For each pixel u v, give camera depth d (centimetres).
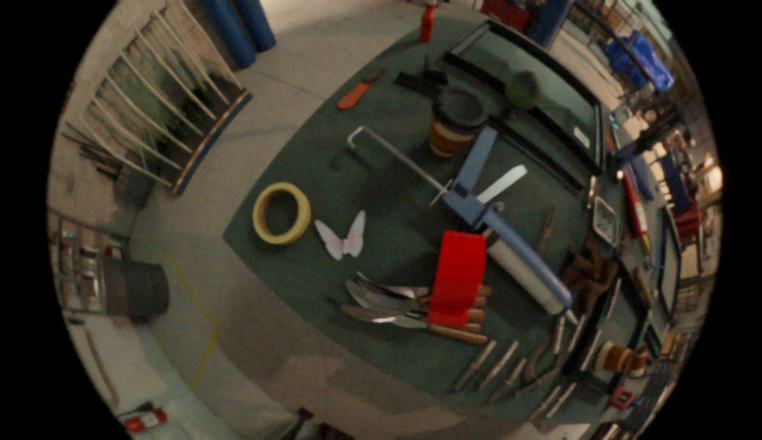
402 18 174.5
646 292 24.4
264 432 80.4
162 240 116.2
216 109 131.5
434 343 28.9
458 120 24.7
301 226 31.1
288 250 32.5
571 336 26.8
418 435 85.1
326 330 29.5
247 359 98.0
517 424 80.7
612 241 31.0
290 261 32.1
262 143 134.0
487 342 27.9
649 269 28.4
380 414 90.9
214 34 108.9
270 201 34.1
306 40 165.6
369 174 35.5
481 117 24.9
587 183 34.9
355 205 34.2
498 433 80.1
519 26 120.1
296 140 37.4
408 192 34.7
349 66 151.3
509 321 29.2
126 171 87.9
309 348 102.3
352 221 33.6
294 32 172.4
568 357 26.0
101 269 37.5
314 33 168.9
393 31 166.0
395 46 44.3
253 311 106.7
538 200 34.3
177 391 66.0
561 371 25.0
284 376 96.6
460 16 50.7
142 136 98.3
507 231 27.2
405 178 35.3
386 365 28.0
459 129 25.3
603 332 26.2
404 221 33.6
